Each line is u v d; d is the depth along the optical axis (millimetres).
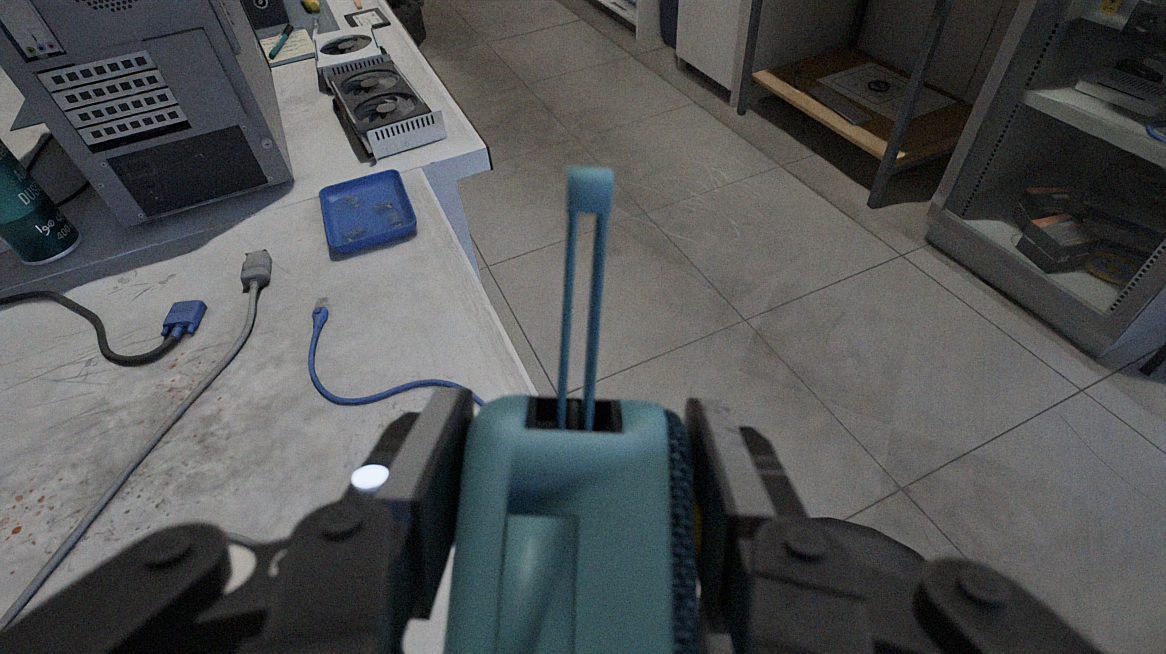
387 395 517
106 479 480
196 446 497
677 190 2200
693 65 2724
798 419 1489
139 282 652
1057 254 1594
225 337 584
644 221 2086
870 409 1495
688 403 114
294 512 449
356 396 522
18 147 898
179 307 597
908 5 2301
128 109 634
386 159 797
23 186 644
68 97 605
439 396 109
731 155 2339
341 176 775
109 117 632
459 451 106
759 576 68
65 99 605
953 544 1254
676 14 2908
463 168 809
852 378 1565
